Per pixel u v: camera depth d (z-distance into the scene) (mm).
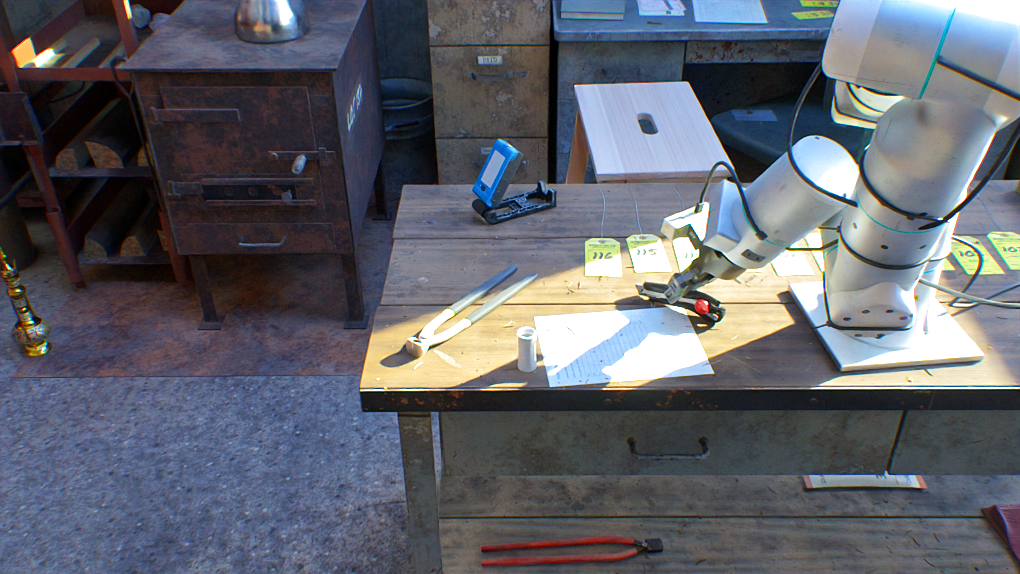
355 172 2684
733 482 2004
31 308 2754
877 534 1886
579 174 2777
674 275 1350
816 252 1602
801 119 2973
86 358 2723
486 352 1380
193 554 2132
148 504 2258
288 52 2418
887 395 1315
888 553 1847
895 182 935
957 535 1884
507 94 3013
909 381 1320
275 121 2421
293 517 2219
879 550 1853
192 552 2137
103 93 3214
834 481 1986
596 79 2932
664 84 2648
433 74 2975
